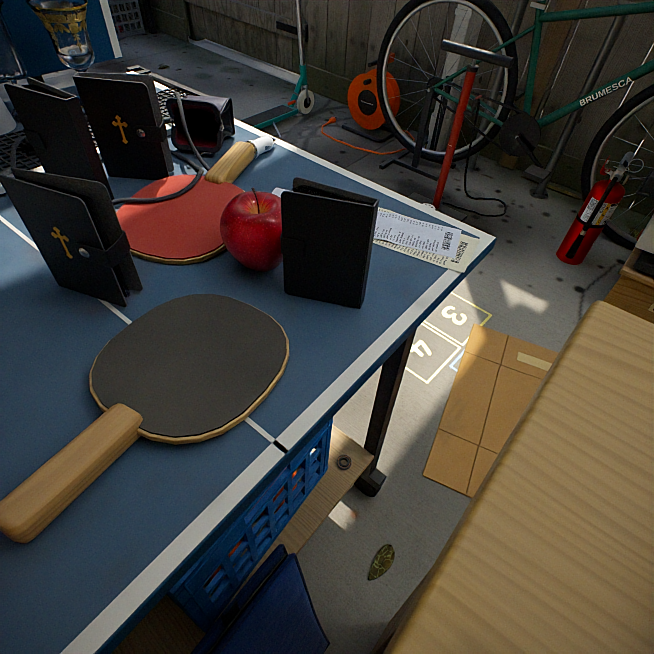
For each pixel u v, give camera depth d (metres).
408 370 1.352
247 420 0.354
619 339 0.246
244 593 0.622
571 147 2.080
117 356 0.372
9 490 0.309
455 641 0.148
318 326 0.429
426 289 0.474
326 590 0.943
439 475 1.124
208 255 0.482
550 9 1.858
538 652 0.147
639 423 0.210
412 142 2.214
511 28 1.815
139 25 3.494
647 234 1.330
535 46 1.672
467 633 0.149
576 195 2.115
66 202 0.351
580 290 1.655
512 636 0.150
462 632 0.150
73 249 0.392
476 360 1.389
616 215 2.023
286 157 0.655
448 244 0.530
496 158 2.306
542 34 1.919
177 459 0.329
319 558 0.983
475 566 0.163
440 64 2.249
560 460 0.194
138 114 0.528
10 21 0.692
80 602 0.267
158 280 0.460
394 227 0.545
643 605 0.159
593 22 1.796
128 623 0.263
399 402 1.272
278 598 0.649
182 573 0.290
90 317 0.420
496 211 1.995
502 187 2.143
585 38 1.837
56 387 0.366
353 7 2.376
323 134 2.426
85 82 0.505
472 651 0.146
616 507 0.182
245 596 0.625
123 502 0.307
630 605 0.158
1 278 0.448
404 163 2.213
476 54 1.514
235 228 0.425
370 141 2.401
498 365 1.380
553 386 0.221
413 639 0.147
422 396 1.291
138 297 0.441
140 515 0.302
